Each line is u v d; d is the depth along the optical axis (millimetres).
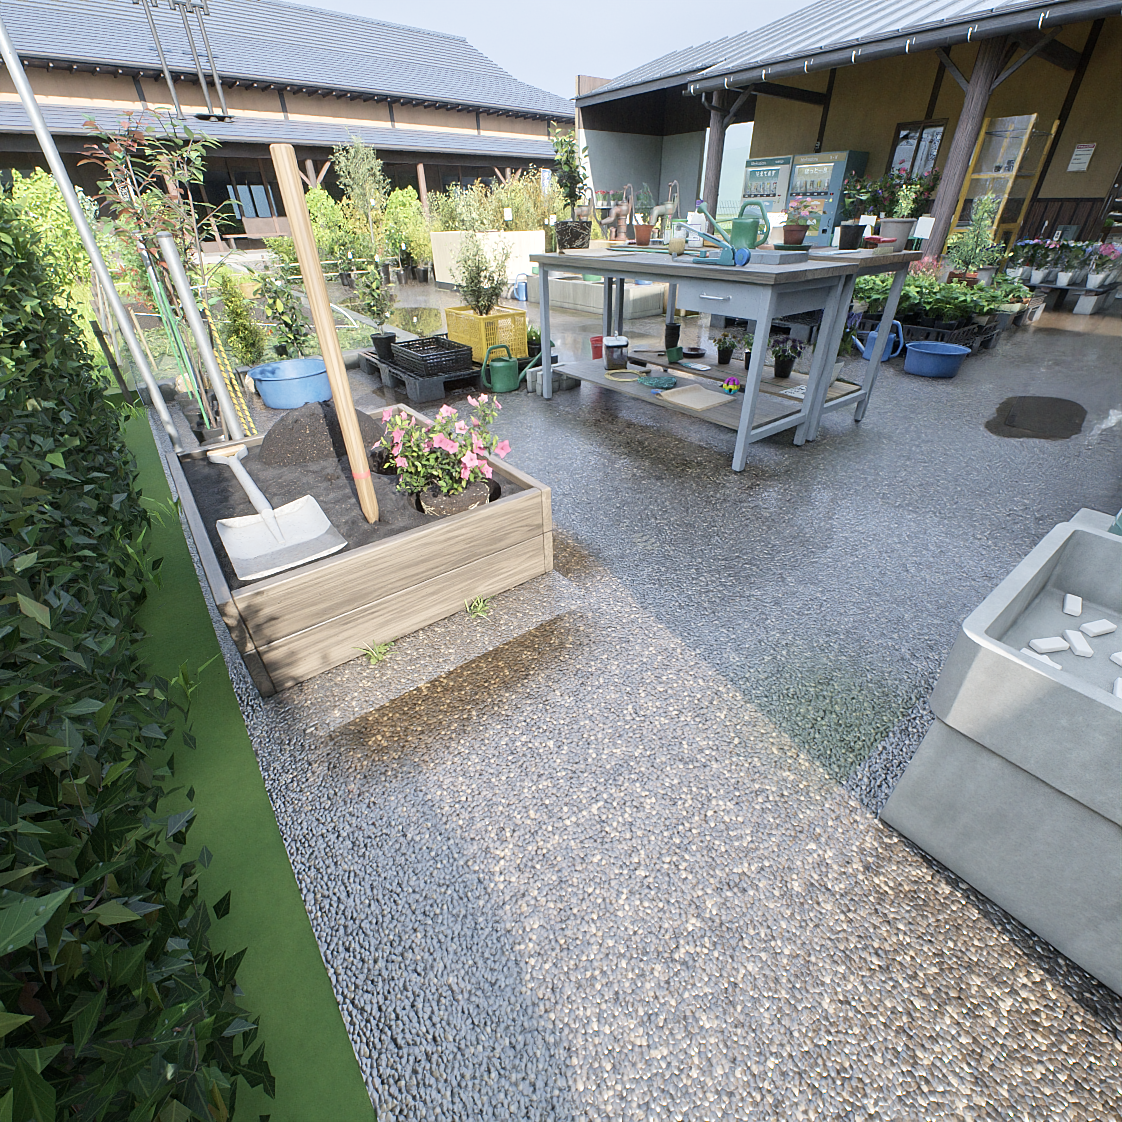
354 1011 773
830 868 933
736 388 2662
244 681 1335
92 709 641
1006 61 5726
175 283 1720
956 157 5966
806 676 1319
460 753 1148
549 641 1442
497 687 1305
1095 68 6674
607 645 1427
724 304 2096
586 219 6588
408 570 1382
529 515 1562
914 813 941
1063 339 4644
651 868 940
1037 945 825
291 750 1160
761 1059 721
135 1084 473
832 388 2771
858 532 1901
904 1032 741
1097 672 865
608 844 977
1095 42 6590
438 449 1423
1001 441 2619
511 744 1166
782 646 1412
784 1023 754
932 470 2339
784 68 6629
